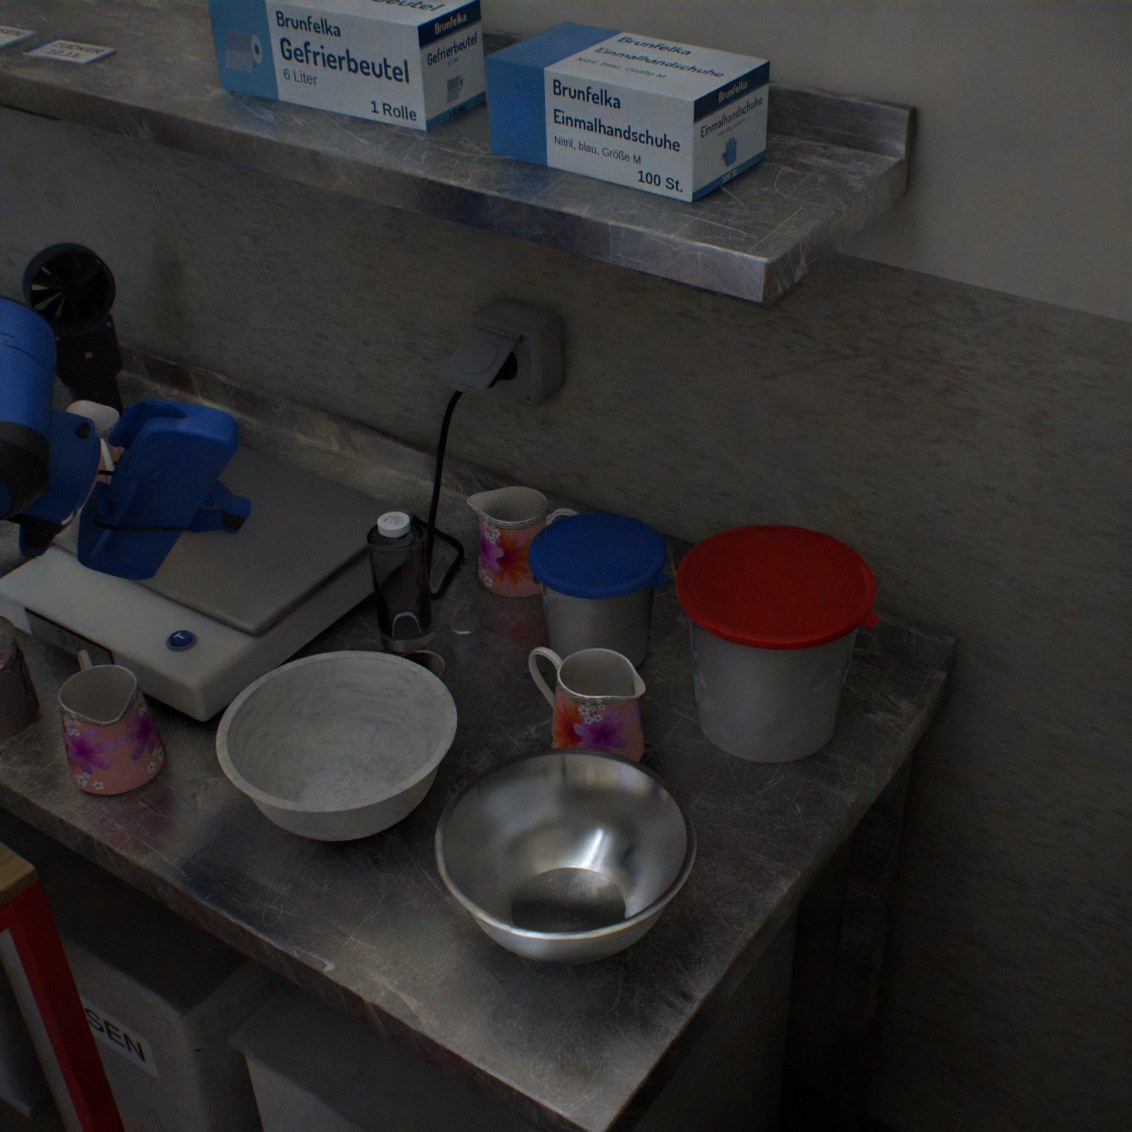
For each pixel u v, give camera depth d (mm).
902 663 1497
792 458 1473
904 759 1442
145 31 1579
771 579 1350
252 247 1777
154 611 1504
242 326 1863
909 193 1261
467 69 1338
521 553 1575
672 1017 1167
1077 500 1315
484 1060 1141
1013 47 1150
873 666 1495
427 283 1640
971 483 1369
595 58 1212
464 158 1264
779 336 1409
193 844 1330
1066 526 1335
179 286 1896
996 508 1367
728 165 1198
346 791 1374
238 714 1342
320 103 1367
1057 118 1158
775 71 1275
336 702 1410
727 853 1302
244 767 1332
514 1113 1143
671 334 1482
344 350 1776
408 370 1729
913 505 1418
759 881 1275
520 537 1566
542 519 1573
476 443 1725
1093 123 1145
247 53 1384
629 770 1269
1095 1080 1667
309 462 1834
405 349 1714
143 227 1878
